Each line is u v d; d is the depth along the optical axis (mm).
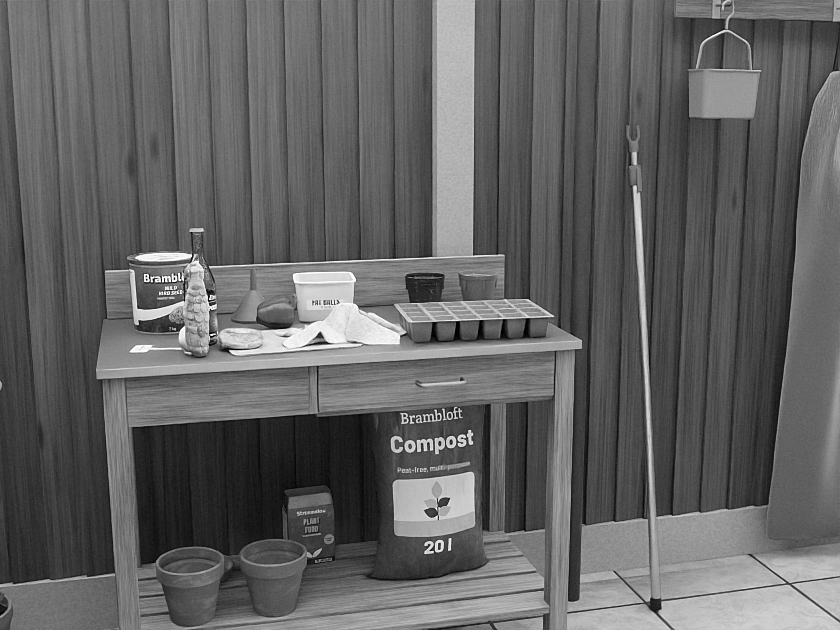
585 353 2912
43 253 2683
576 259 2859
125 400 2207
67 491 2814
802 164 3118
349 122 2810
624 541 3237
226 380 2254
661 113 3009
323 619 2489
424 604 2578
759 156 3114
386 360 2311
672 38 2979
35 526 2810
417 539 2640
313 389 2304
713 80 2855
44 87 2613
